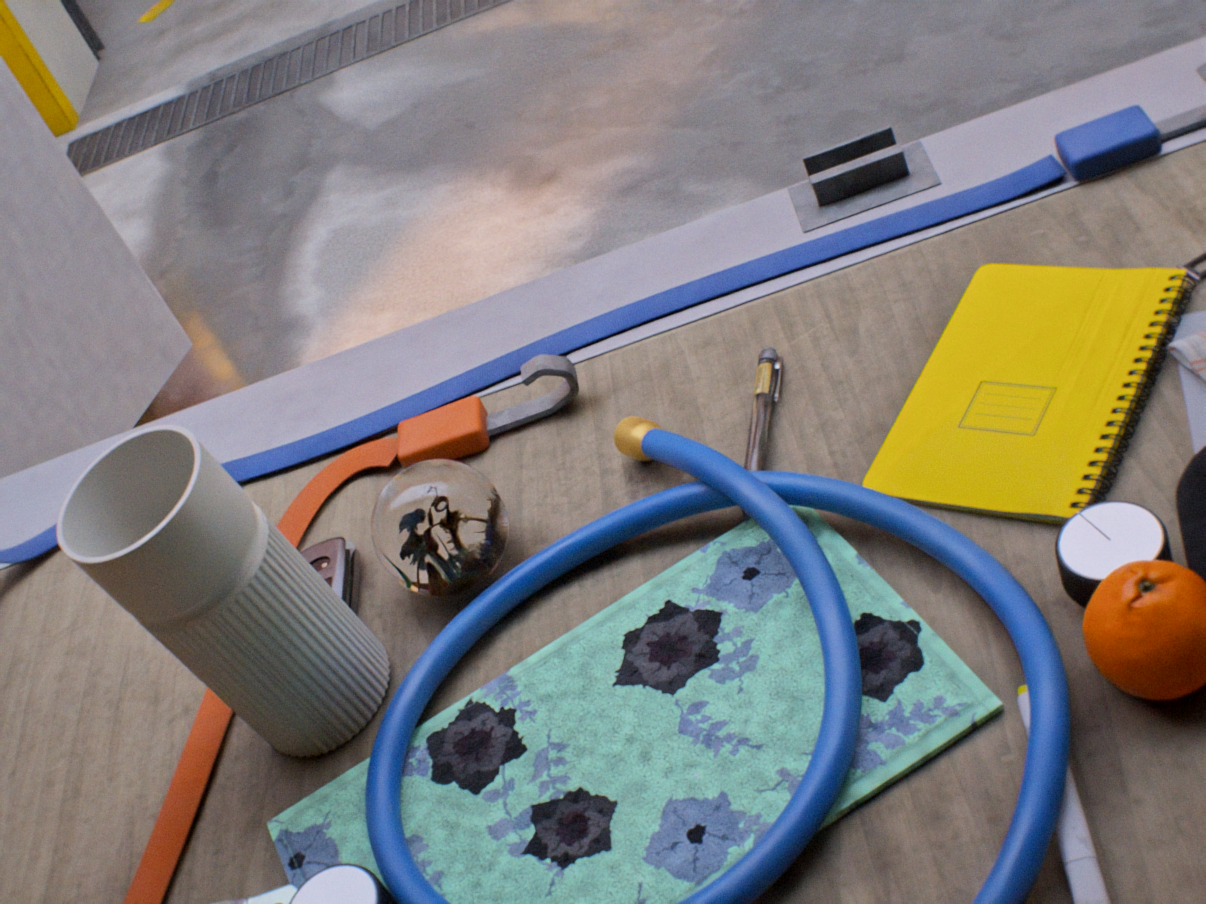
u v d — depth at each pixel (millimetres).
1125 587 639
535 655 806
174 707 888
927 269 918
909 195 972
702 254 1010
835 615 721
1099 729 657
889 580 760
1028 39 2125
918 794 668
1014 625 682
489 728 781
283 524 965
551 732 764
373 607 887
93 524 759
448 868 727
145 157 2953
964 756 673
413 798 766
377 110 2717
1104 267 862
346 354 1082
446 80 2700
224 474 742
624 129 2352
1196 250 844
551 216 2251
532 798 739
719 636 768
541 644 817
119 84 3286
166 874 791
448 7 2916
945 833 649
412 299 2230
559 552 836
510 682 798
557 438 934
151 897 783
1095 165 913
